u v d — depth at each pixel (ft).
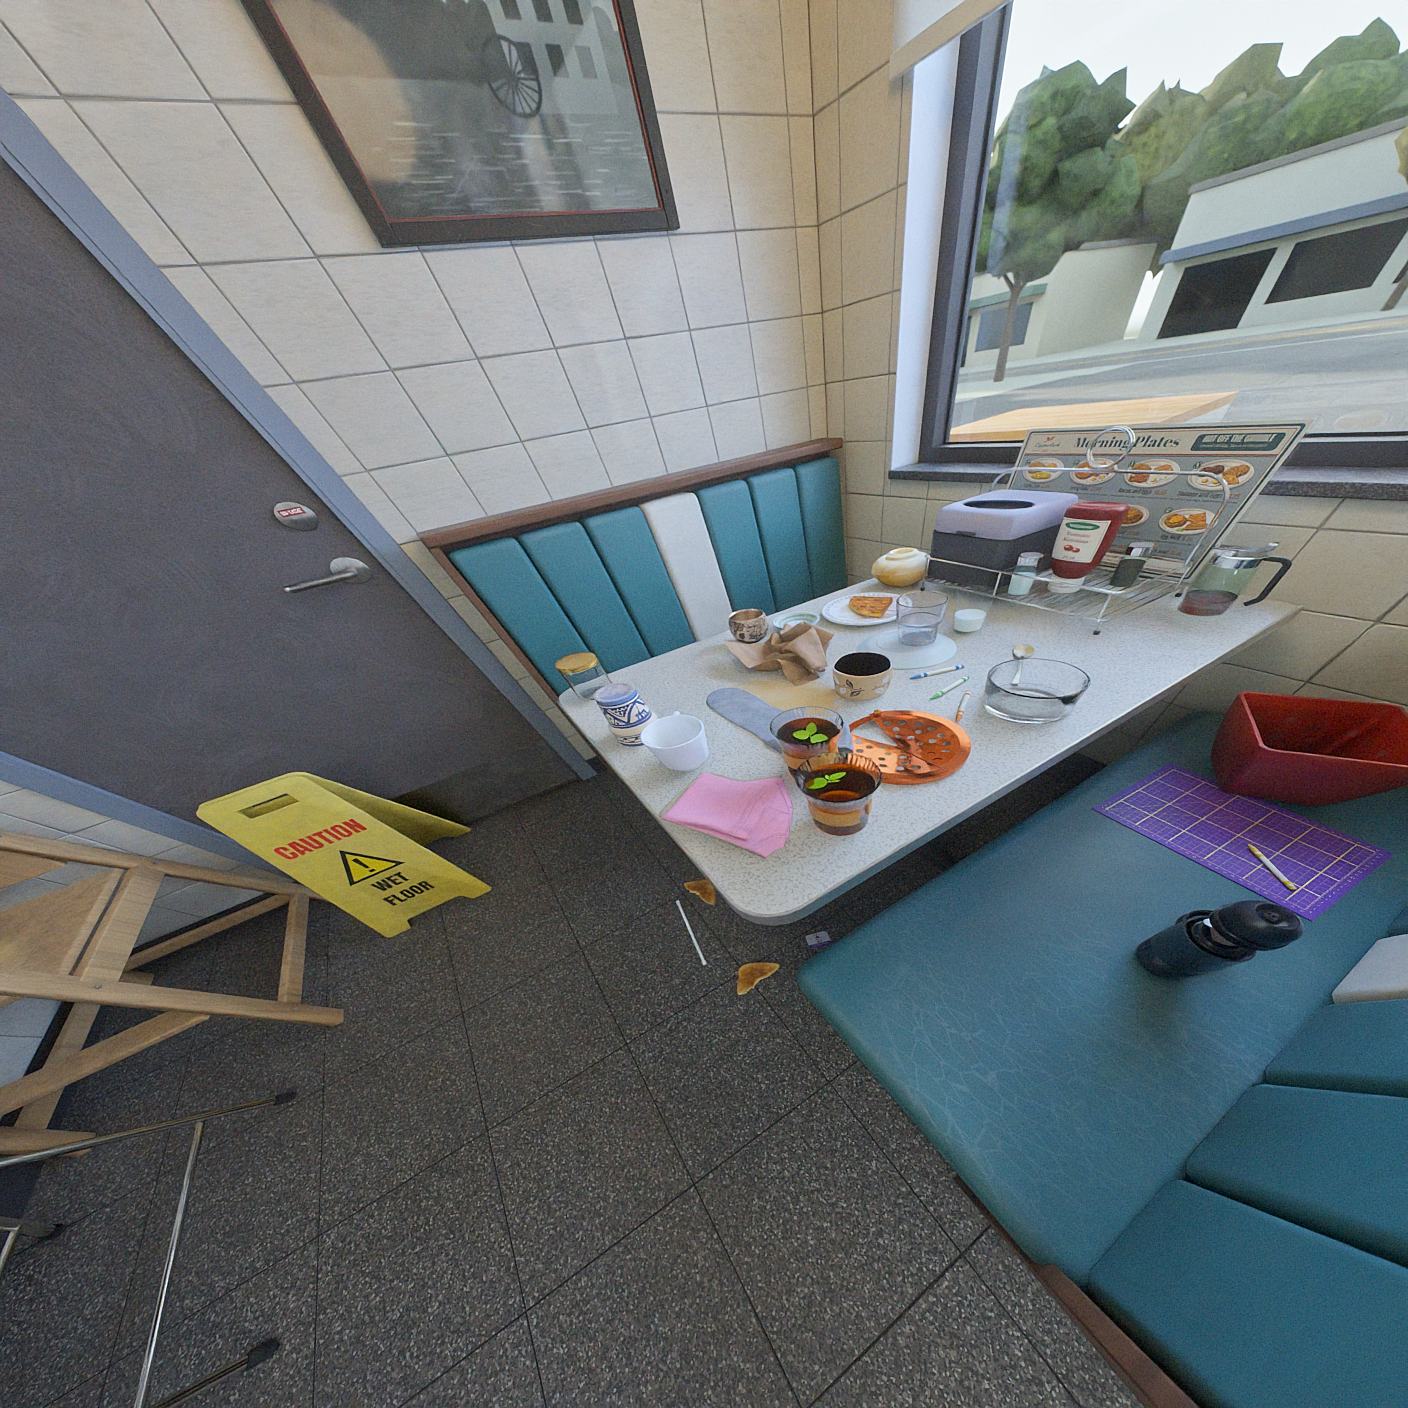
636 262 2.891
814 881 1.556
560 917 4.127
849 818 1.550
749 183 2.914
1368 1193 1.017
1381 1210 0.969
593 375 3.148
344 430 2.735
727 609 4.597
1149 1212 1.371
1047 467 2.880
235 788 3.755
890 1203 2.443
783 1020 3.209
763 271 3.244
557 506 3.288
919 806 1.749
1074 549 2.525
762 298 3.344
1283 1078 1.533
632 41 2.320
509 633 3.722
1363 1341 0.802
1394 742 2.234
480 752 4.690
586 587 3.773
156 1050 3.683
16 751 2.958
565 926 4.047
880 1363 2.058
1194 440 2.316
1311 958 1.901
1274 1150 1.280
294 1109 3.204
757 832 1.715
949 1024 1.898
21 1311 2.590
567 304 2.860
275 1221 2.742
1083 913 2.177
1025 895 2.287
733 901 1.541
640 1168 2.697
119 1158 3.120
